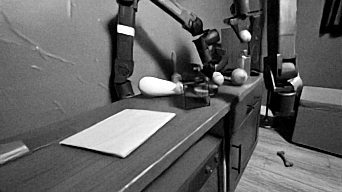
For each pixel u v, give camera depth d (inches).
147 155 9.40
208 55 24.78
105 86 22.48
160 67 31.27
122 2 17.74
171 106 17.38
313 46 47.67
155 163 8.77
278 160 39.82
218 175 22.39
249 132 33.04
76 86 19.30
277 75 12.65
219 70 33.34
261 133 52.69
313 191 30.58
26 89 15.43
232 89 23.01
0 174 8.13
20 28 14.38
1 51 13.61
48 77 16.80
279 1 11.39
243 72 23.54
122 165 8.61
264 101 64.16
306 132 41.37
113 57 22.80
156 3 19.82
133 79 26.39
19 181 7.63
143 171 8.14
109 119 13.87
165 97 20.74
